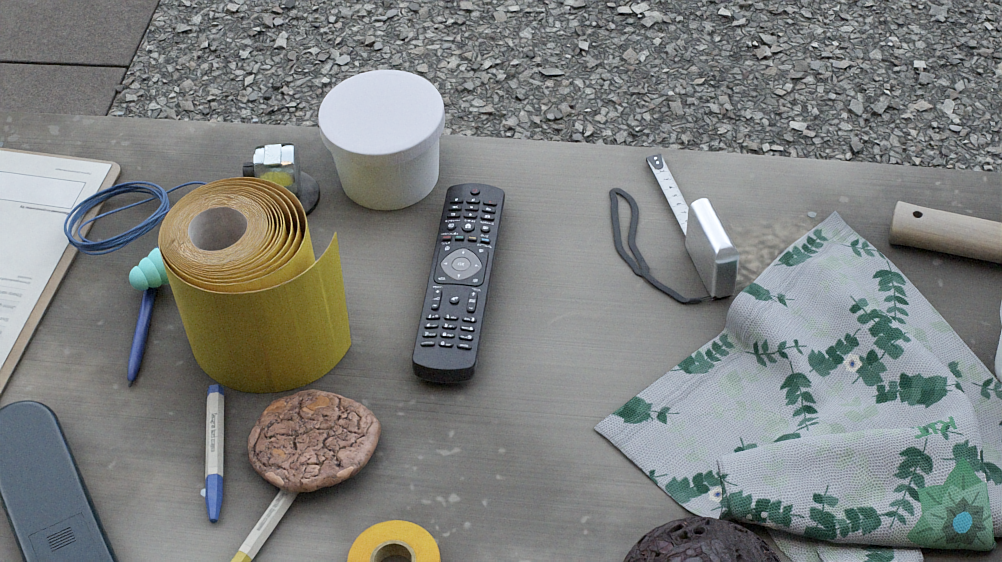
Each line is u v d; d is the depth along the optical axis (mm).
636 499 971
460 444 1007
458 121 2404
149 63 2548
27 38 2611
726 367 1037
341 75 2494
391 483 989
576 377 1041
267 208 1009
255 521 973
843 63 2448
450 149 1205
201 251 984
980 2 2558
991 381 1012
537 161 1190
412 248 1132
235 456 1009
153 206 1177
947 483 922
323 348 1033
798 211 1140
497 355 1058
